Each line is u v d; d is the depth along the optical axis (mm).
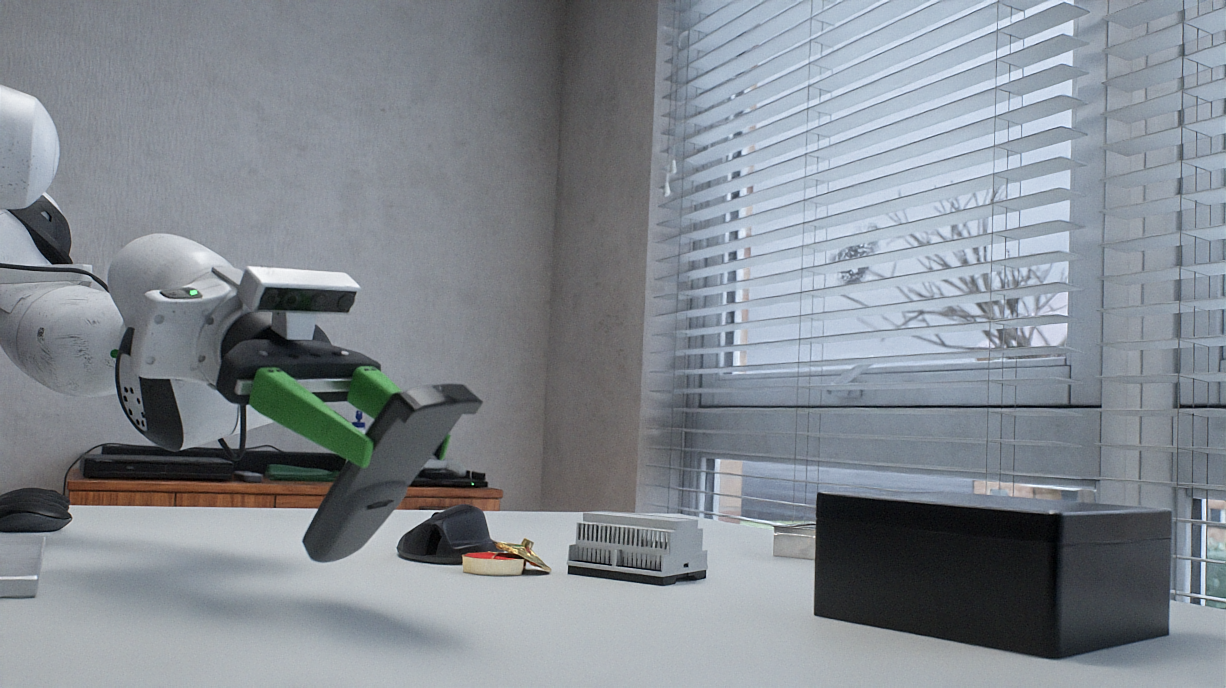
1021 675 701
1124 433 1553
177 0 2812
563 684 617
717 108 2436
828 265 2028
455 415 777
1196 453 1451
